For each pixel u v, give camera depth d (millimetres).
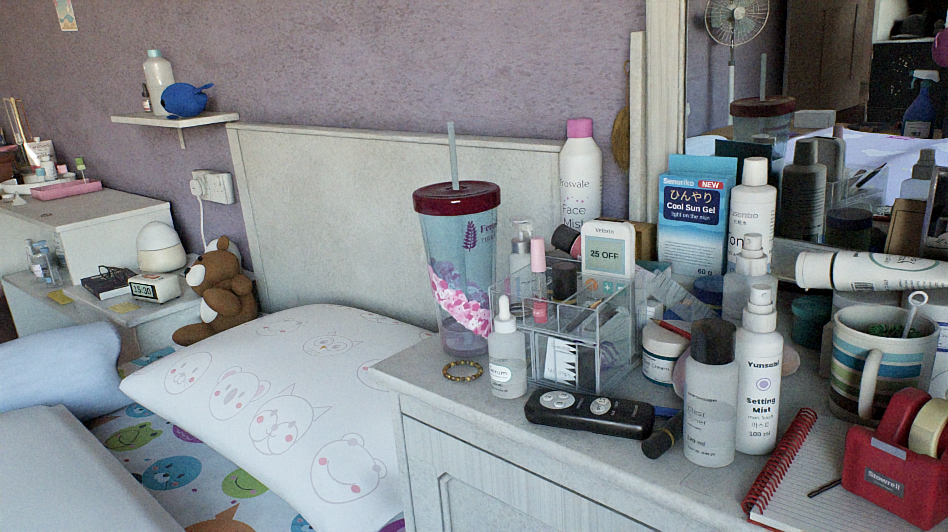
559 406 679
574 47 1134
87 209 2284
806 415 644
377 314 1480
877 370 593
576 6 1111
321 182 1629
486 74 1275
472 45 1278
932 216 696
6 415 1202
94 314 1985
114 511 925
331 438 1047
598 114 1140
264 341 1328
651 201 1007
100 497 948
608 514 661
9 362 1327
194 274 1799
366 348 1264
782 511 535
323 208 1655
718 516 552
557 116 1196
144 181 2464
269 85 1763
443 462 821
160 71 1932
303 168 1663
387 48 1433
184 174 2237
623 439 655
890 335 674
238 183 1888
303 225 1737
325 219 1663
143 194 2504
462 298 808
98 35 2357
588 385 733
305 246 1760
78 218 2164
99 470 1019
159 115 1967
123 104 2389
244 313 1762
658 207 1000
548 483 706
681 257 911
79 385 1384
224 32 1831
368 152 1478
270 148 1735
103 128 2568
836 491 553
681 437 641
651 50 934
